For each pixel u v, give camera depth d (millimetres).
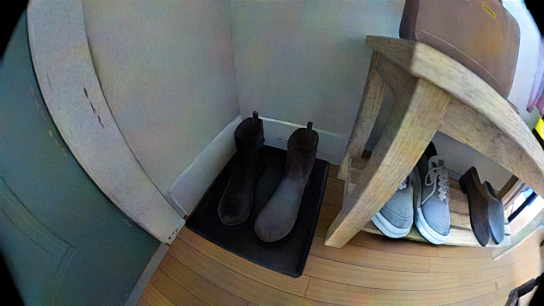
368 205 238
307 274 344
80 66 95
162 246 366
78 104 113
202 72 384
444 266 272
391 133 165
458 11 71
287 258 373
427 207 270
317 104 503
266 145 649
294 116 564
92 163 157
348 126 509
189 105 380
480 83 57
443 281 237
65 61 66
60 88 74
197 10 273
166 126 328
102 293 145
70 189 124
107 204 205
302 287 320
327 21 326
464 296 155
